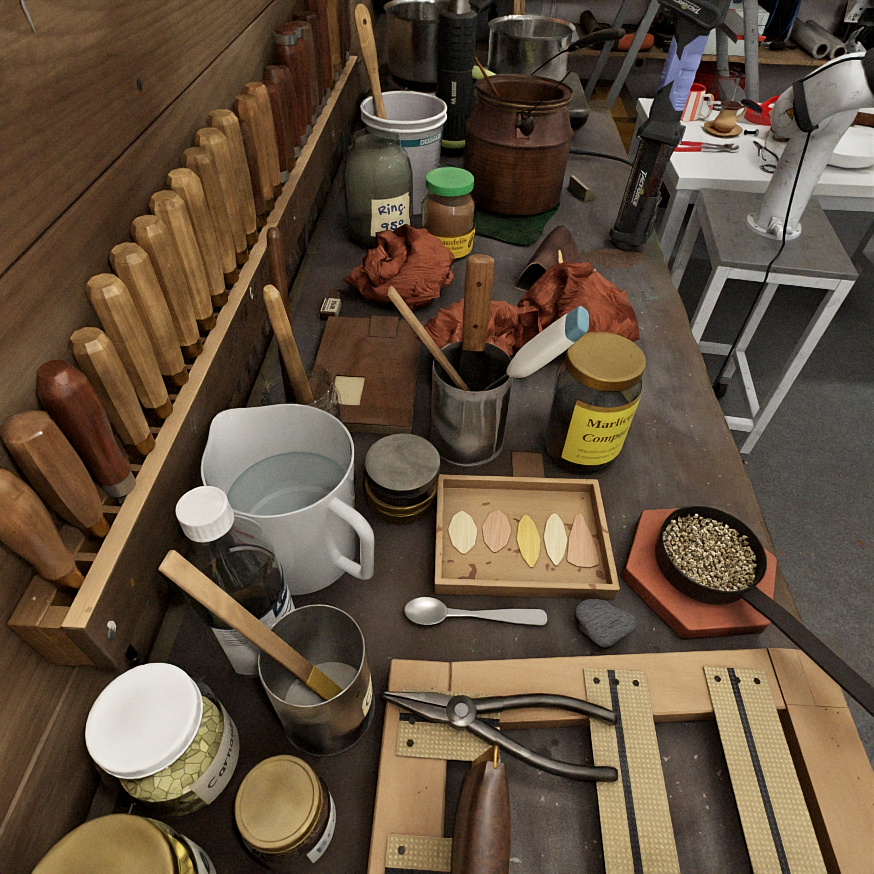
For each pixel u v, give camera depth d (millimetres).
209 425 529
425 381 768
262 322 657
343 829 439
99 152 428
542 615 551
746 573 555
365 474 598
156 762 366
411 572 582
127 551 404
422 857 408
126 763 365
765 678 497
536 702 470
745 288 2529
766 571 570
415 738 460
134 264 417
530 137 962
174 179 488
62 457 342
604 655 510
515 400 749
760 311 1807
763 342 2283
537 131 961
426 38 1205
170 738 376
